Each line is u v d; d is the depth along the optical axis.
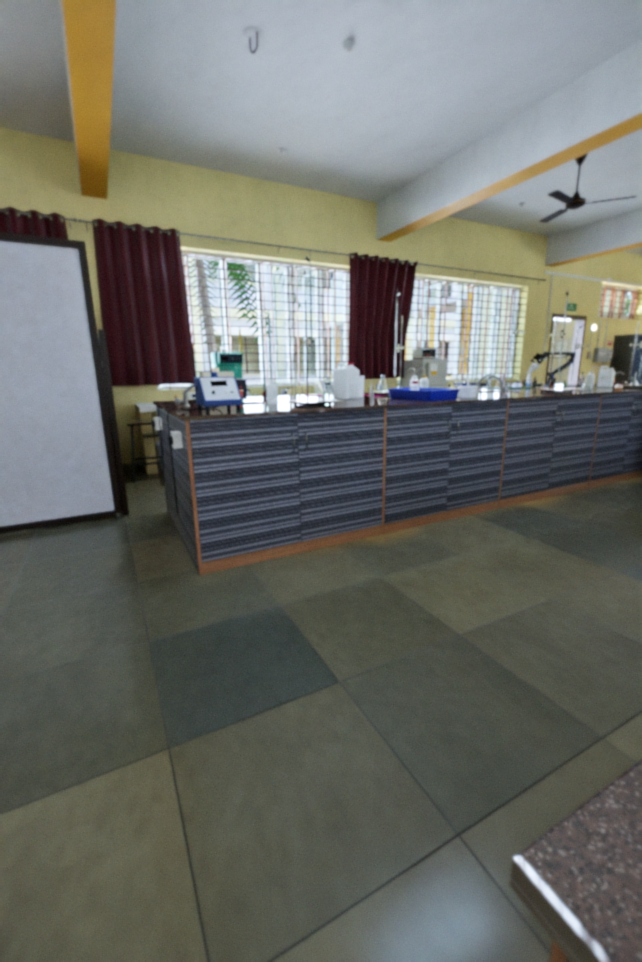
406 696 1.487
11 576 2.408
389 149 4.703
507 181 4.378
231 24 2.981
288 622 1.933
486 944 0.845
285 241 5.694
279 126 4.232
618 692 1.493
